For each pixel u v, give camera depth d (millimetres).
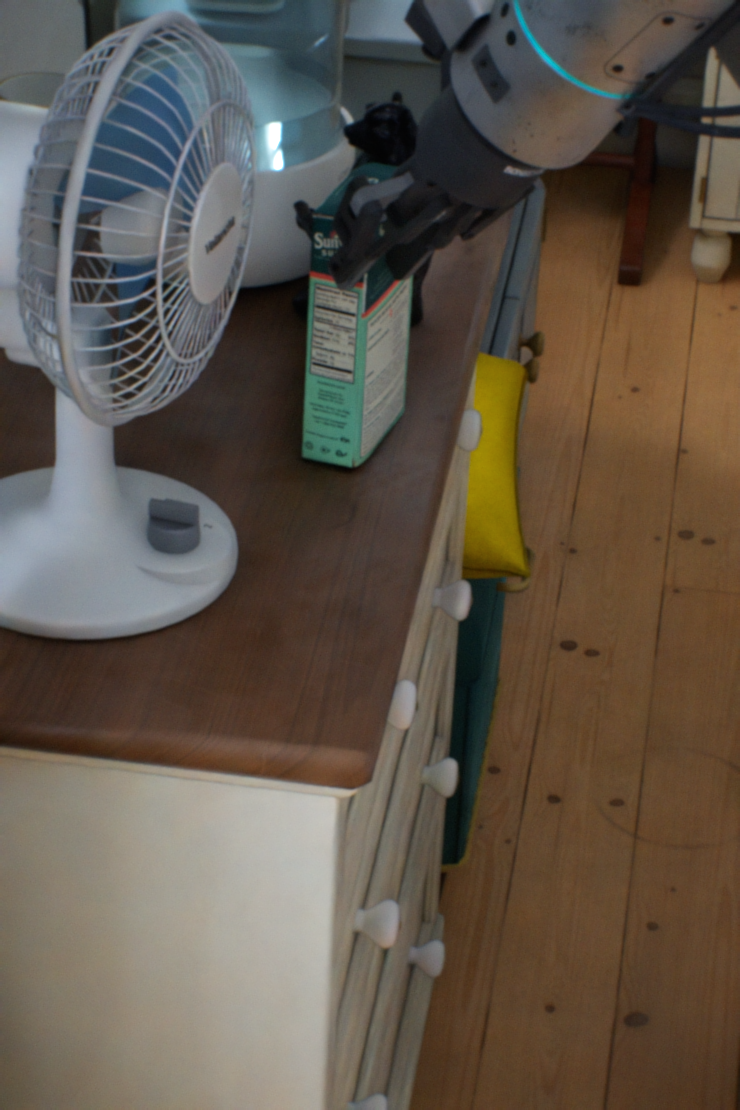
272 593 1693
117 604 1643
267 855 1620
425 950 2372
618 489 3483
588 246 4067
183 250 2002
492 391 2655
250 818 1608
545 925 2761
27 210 1524
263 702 1596
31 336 1625
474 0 1572
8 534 1683
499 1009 2653
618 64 1525
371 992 1974
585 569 3322
